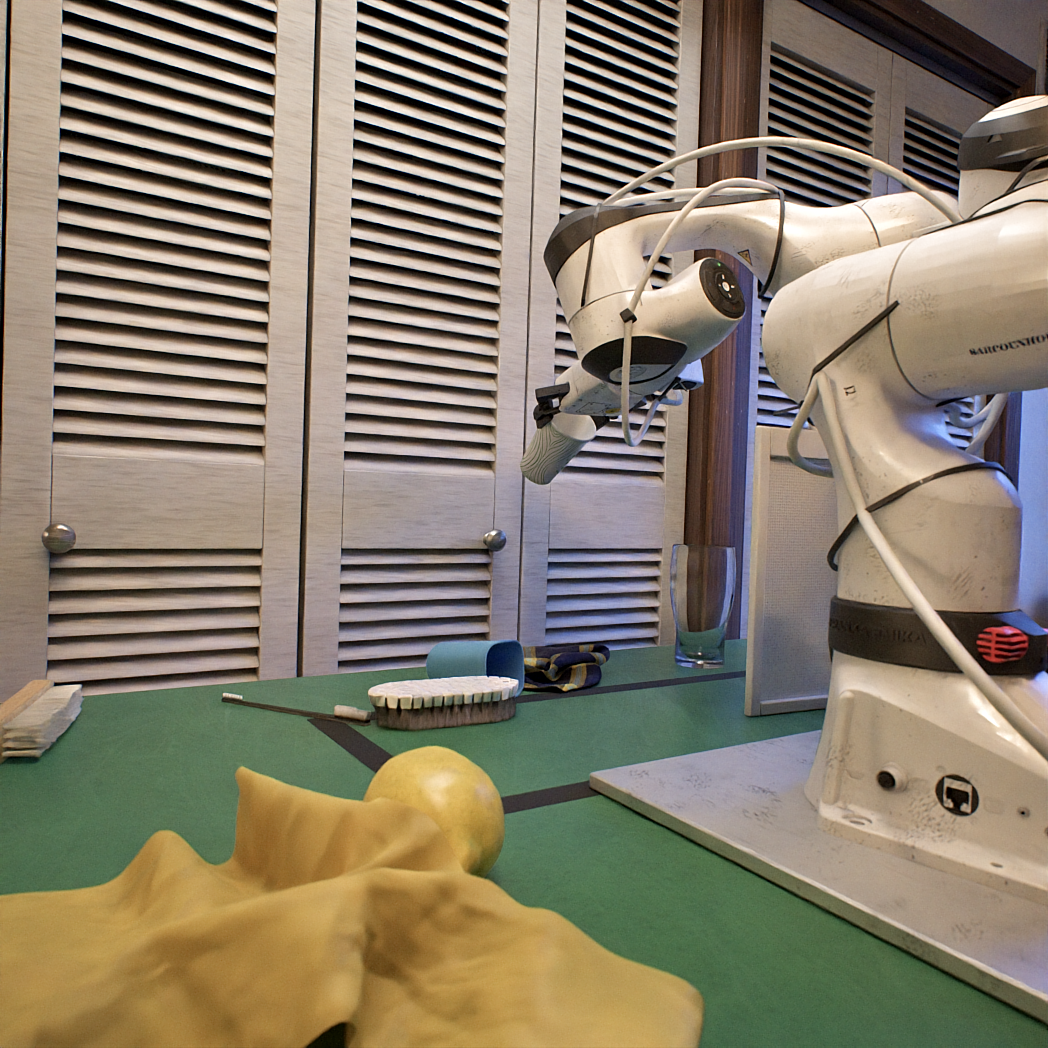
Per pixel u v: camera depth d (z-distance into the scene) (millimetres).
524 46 1253
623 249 822
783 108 2047
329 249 1100
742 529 1497
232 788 578
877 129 1718
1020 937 383
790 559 854
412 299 1175
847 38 1658
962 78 1875
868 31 1689
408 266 1165
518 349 1264
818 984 361
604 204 861
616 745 713
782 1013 339
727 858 486
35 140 917
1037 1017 338
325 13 1087
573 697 888
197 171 1021
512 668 894
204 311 1021
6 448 912
